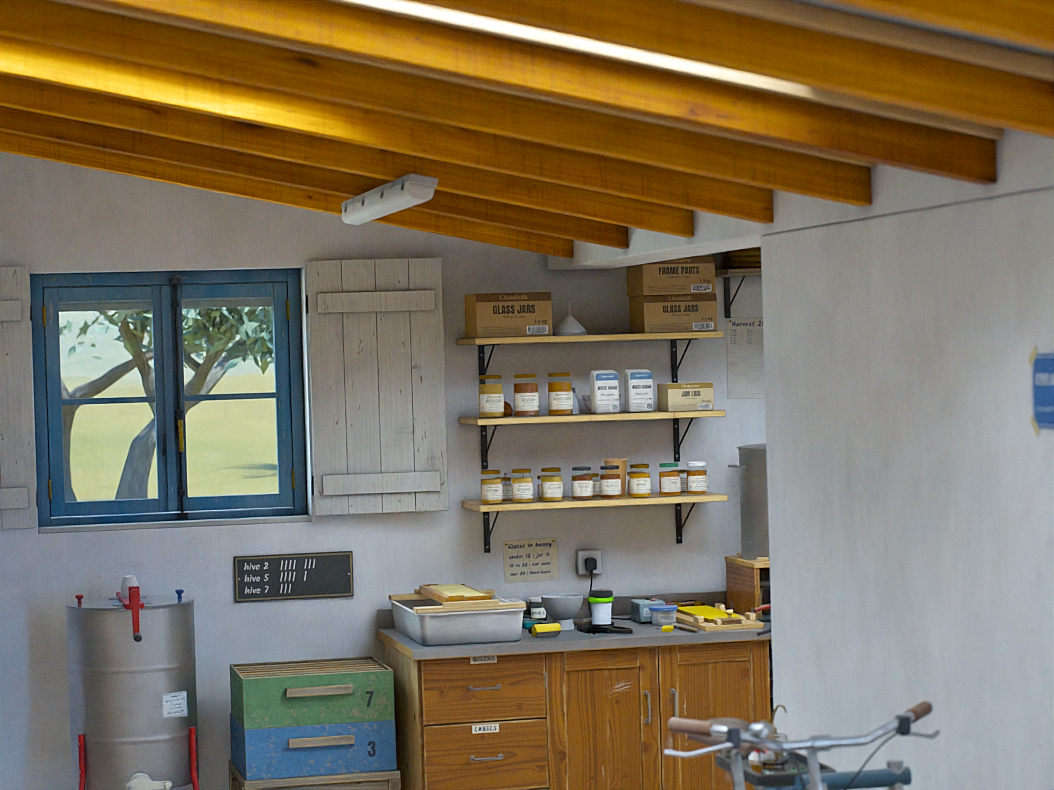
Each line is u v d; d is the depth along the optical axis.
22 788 8.472
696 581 9.027
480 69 4.811
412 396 8.699
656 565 8.991
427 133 6.221
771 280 6.469
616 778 8.271
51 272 8.491
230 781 8.518
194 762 8.113
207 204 8.599
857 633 5.937
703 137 5.654
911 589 5.592
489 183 6.981
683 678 8.322
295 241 8.672
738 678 8.368
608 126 5.601
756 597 8.671
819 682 6.210
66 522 8.601
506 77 4.823
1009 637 5.080
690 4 4.174
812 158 5.716
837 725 6.093
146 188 8.549
